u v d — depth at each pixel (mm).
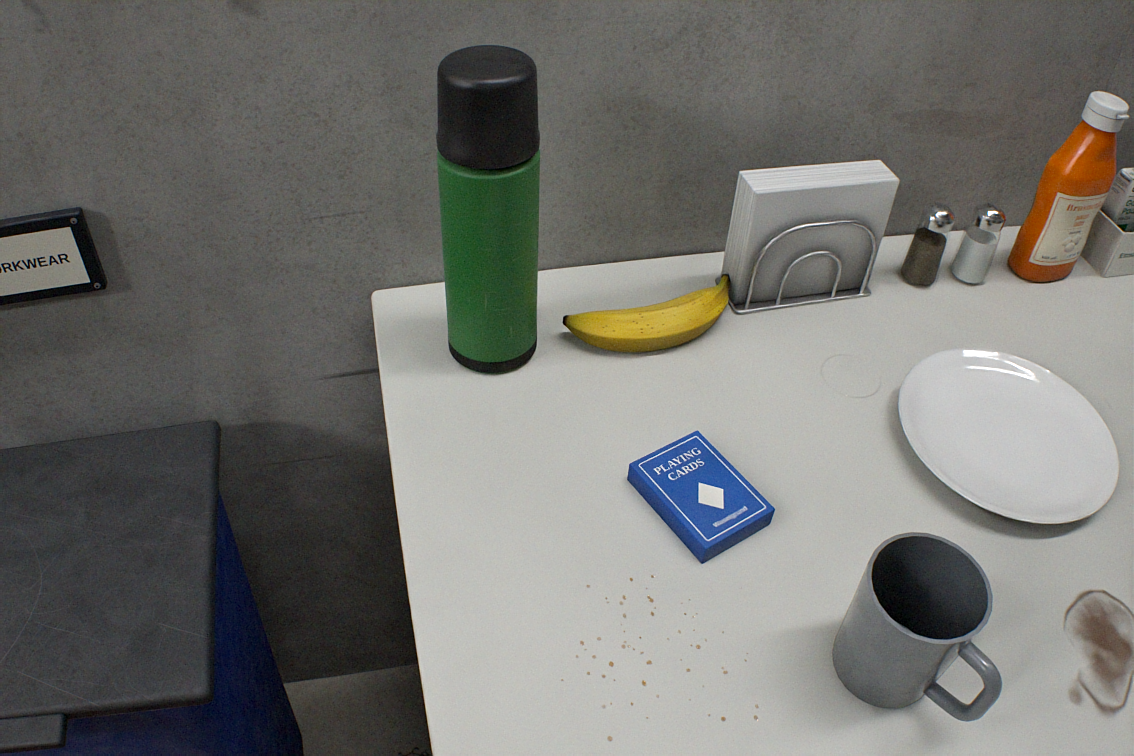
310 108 694
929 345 796
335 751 1235
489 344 727
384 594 1191
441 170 635
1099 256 887
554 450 695
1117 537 638
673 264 871
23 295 732
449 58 595
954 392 741
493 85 573
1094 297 862
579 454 693
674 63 735
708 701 546
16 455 812
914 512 656
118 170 689
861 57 765
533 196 651
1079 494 656
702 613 593
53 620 685
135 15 605
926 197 900
